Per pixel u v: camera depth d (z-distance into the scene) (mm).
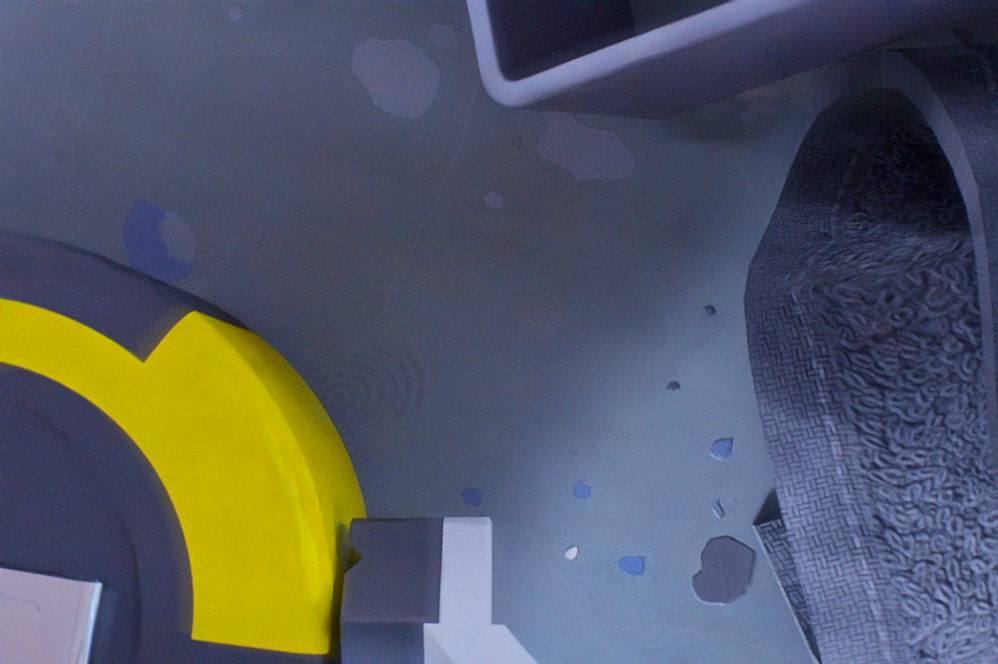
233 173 206
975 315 171
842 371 176
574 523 201
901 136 196
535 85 178
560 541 201
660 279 202
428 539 168
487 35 182
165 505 162
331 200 205
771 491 200
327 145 205
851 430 178
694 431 201
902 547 181
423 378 203
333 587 165
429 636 157
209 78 207
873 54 182
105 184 206
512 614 200
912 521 180
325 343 204
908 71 173
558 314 203
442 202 204
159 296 164
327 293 204
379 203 204
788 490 181
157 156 206
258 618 161
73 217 206
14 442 164
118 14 208
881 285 175
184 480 162
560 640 200
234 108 206
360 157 205
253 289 205
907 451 177
